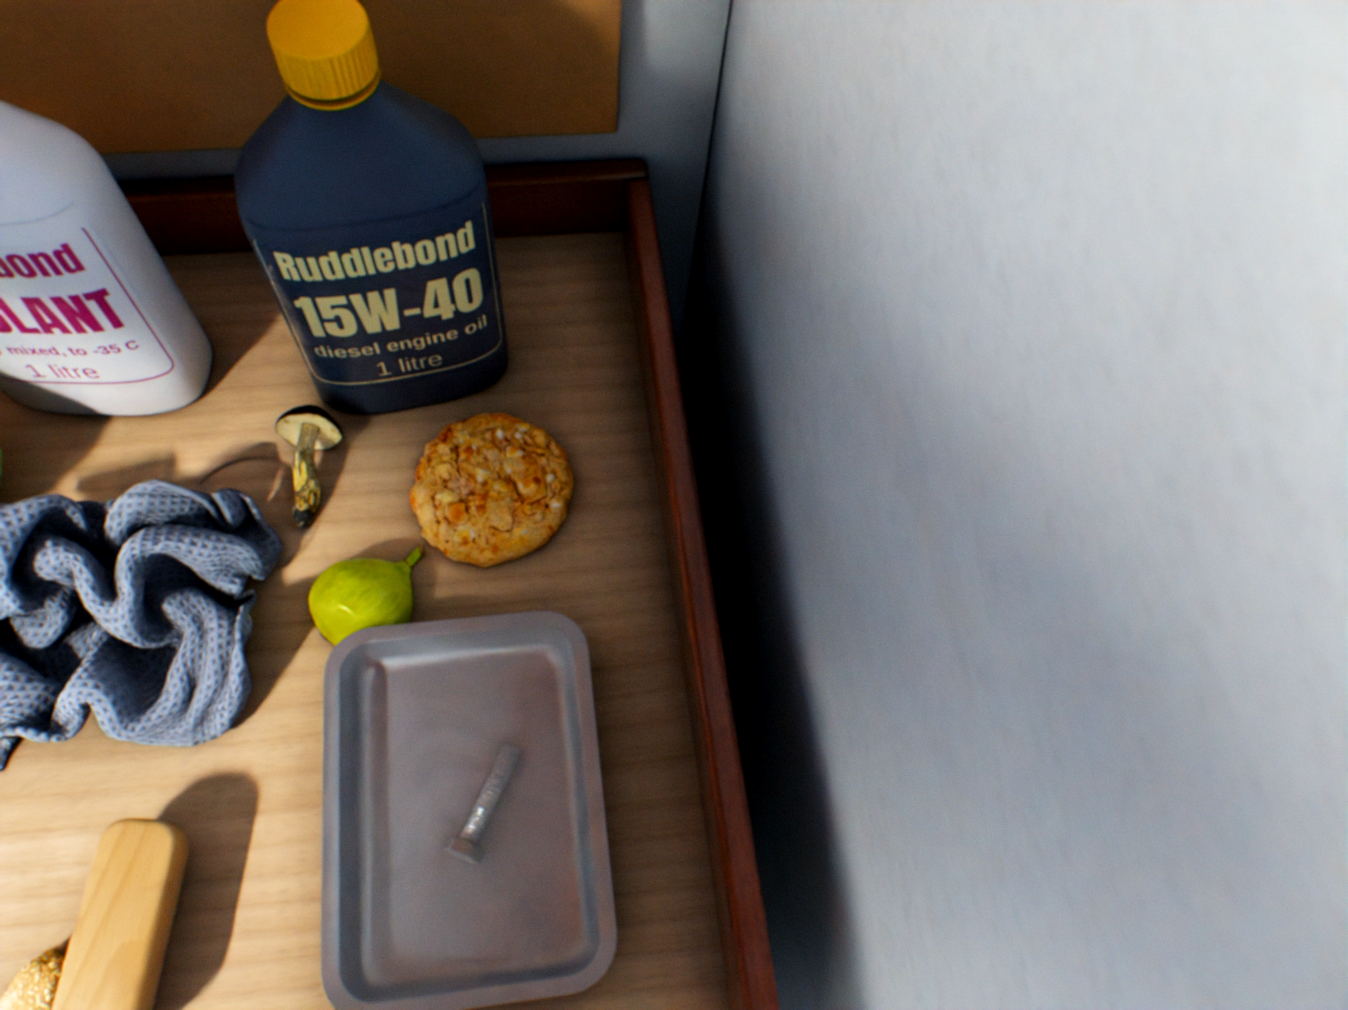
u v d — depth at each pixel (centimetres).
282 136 42.7
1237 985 19.3
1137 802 22.2
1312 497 16.3
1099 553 22.8
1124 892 23.0
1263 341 17.1
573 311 64.0
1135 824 22.3
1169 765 20.9
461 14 51.0
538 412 60.8
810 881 54.0
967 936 32.6
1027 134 24.4
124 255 48.7
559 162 62.9
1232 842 19.1
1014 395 26.2
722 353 65.7
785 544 52.9
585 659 52.0
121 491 56.8
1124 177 20.6
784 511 52.5
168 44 50.4
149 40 50.1
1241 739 18.6
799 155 44.0
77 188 44.8
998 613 28.3
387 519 57.2
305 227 44.9
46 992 44.8
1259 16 16.6
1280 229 16.5
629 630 55.5
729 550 69.5
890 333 34.8
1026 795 27.5
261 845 49.6
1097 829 24.0
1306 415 16.3
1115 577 22.2
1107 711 23.1
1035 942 27.8
